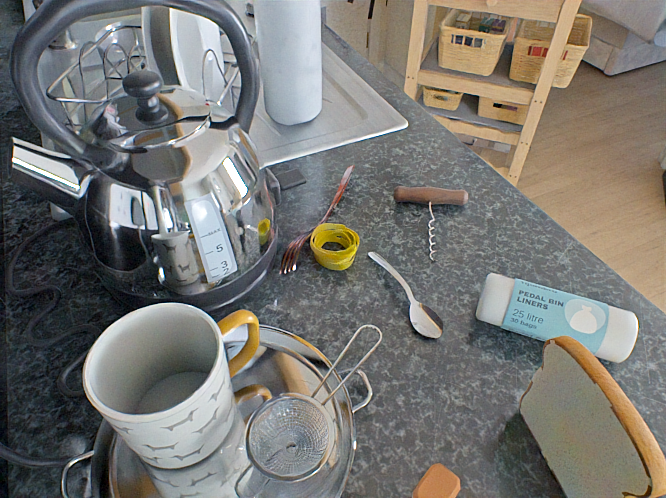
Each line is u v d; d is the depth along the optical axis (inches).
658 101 101.21
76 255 21.69
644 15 90.69
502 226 23.05
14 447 15.85
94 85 32.58
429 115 29.90
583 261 21.51
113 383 14.82
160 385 16.90
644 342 18.64
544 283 20.63
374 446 15.85
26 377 17.56
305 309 19.65
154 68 24.62
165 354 16.36
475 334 18.84
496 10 61.34
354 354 18.21
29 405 16.83
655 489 11.32
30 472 15.31
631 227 75.22
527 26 72.87
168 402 16.47
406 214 23.63
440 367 17.85
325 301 19.93
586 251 21.93
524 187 81.93
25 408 16.76
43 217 23.40
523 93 66.91
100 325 19.10
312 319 19.31
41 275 20.88
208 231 16.47
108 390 14.46
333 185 25.16
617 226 75.37
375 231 22.80
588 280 20.76
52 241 22.29
